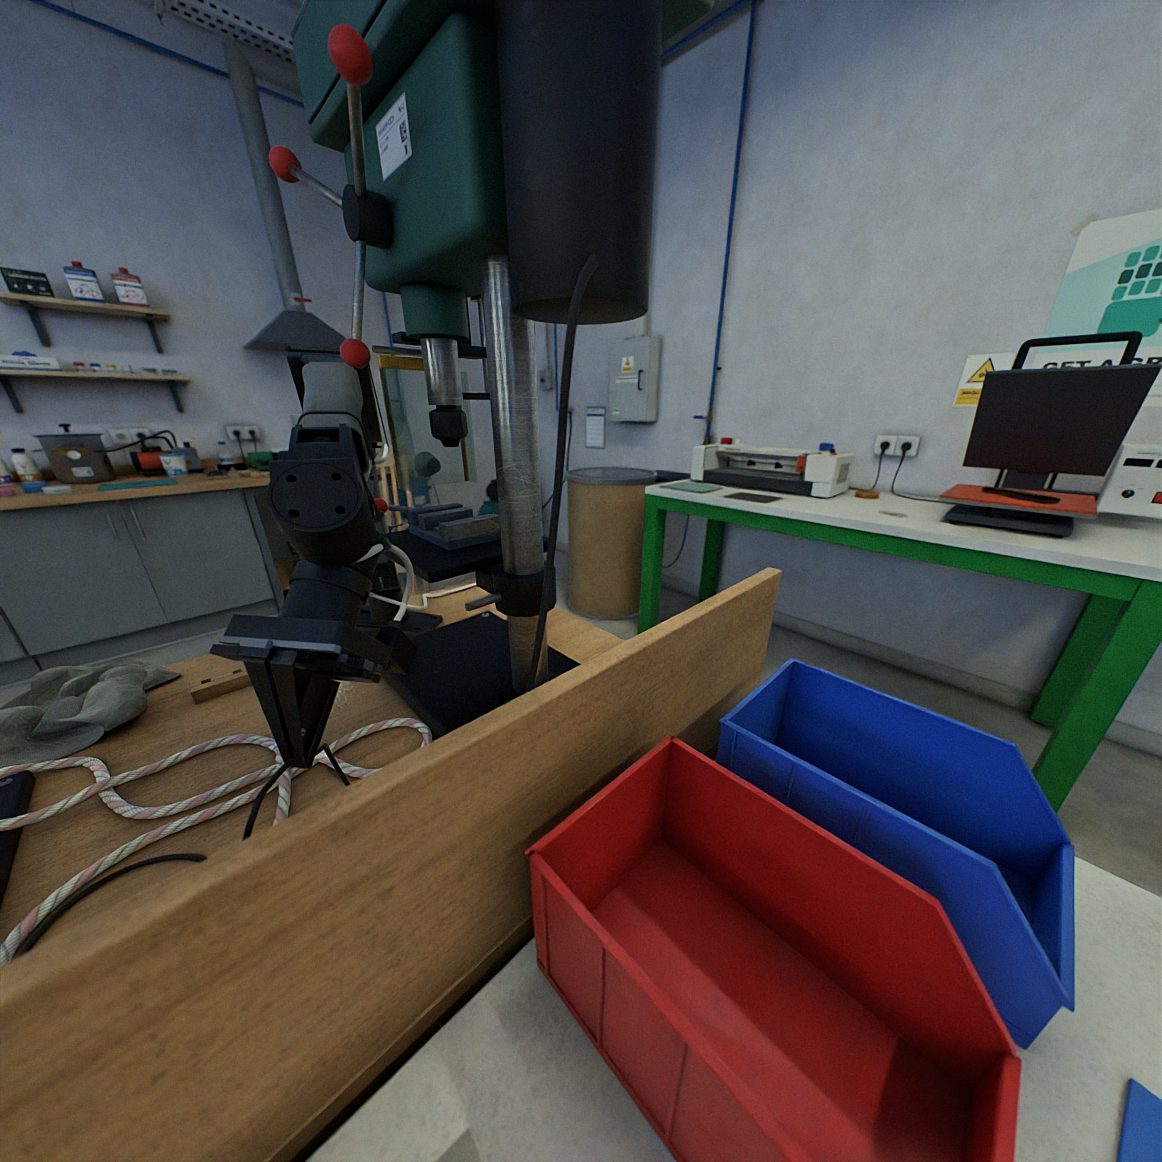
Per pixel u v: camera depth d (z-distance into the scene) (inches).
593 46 9.38
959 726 14.90
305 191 110.90
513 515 17.34
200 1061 7.68
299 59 15.31
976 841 15.52
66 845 15.97
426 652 26.36
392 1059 11.25
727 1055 10.72
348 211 14.93
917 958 10.13
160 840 16.17
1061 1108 10.02
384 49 12.15
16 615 80.48
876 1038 11.01
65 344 91.95
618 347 113.71
